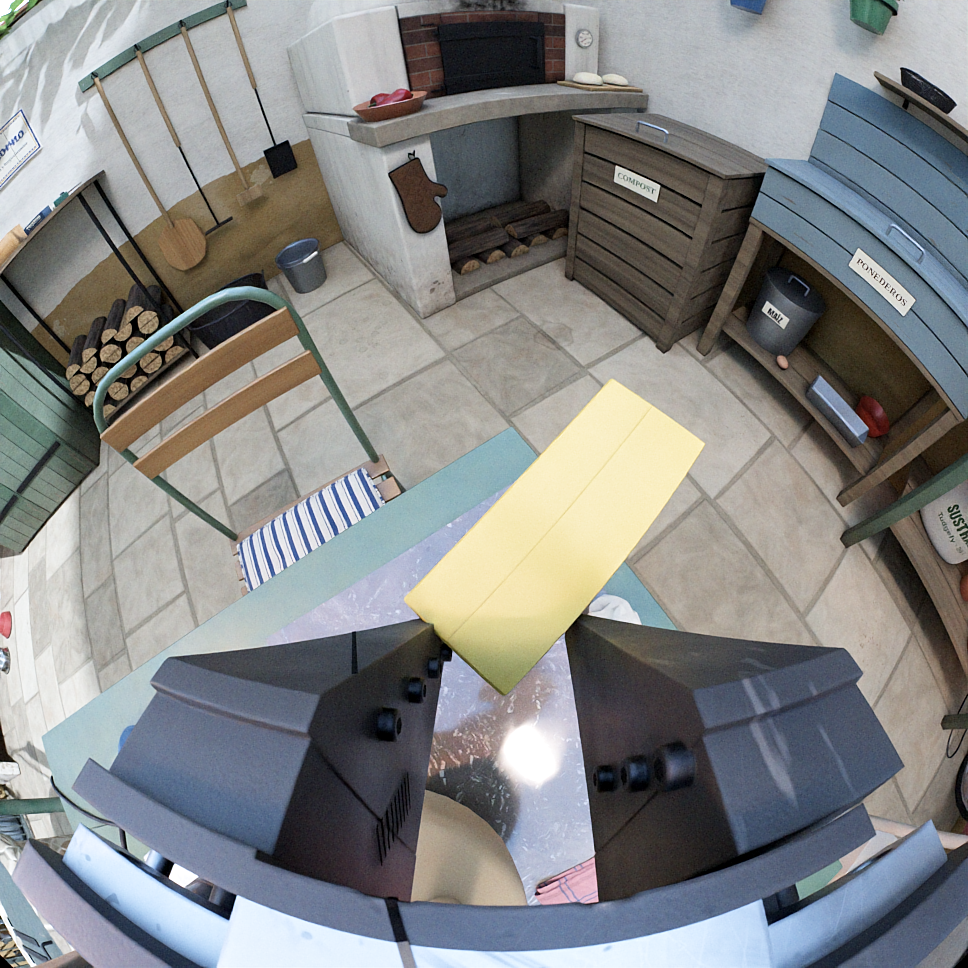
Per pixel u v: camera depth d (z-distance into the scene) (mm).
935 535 706
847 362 1096
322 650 58
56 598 1113
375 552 387
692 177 825
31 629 1025
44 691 878
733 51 612
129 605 1105
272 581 379
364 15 580
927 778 479
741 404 1311
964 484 584
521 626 100
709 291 1243
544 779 278
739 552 1067
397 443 1332
